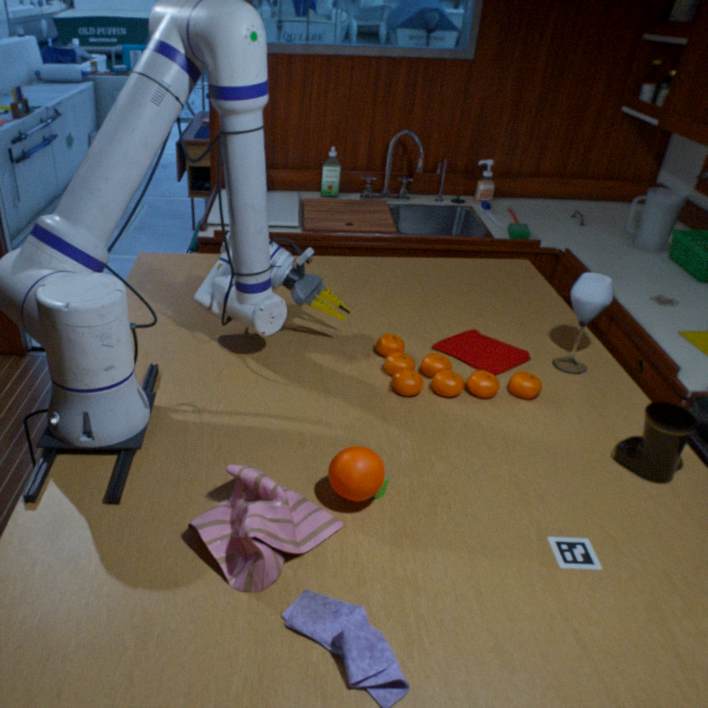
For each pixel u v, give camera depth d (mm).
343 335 1703
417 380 1437
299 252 1567
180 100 1286
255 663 891
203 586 1000
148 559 1044
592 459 1281
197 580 1009
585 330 1749
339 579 1016
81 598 978
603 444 1323
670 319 1858
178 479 1208
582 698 853
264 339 1677
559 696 855
